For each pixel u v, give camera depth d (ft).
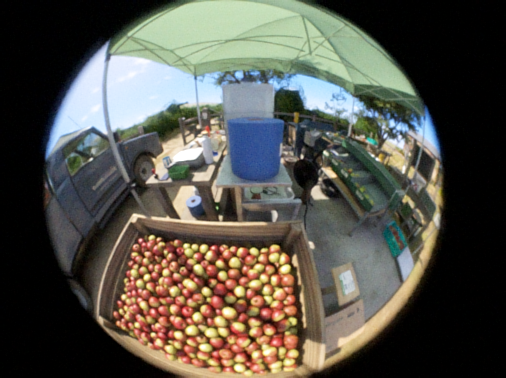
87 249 2.408
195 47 2.644
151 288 1.269
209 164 3.220
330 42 1.649
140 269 1.501
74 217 1.364
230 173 1.514
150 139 7.145
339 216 4.897
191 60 3.889
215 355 0.467
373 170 3.589
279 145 1.216
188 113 33.847
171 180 2.672
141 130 12.763
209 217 3.434
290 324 0.920
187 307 1.178
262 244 2.616
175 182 2.630
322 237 4.178
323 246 3.846
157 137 7.961
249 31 2.331
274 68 4.840
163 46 1.650
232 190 4.700
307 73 4.719
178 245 2.170
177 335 0.651
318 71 4.445
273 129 1.050
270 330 0.860
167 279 1.476
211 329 0.896
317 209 5.446
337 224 4.550
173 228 2.372
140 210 5.681
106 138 3.342
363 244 3.354
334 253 3.489
